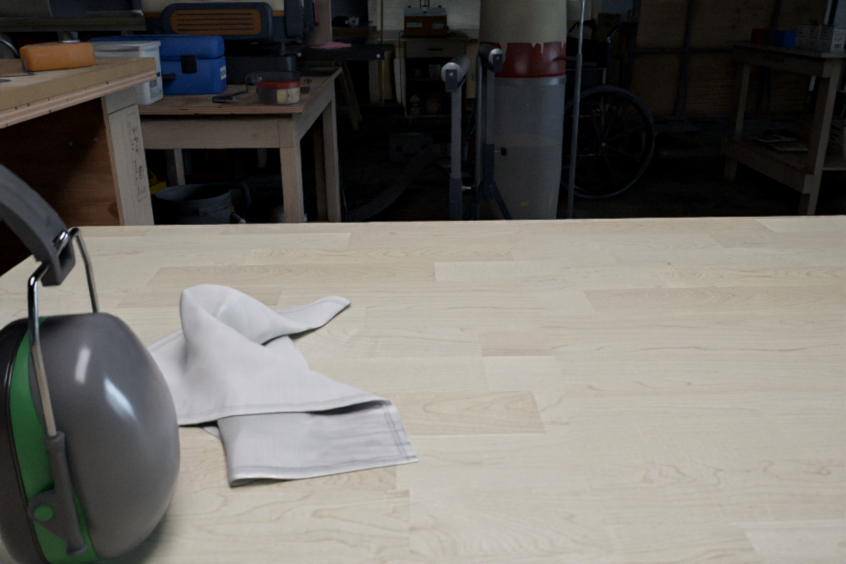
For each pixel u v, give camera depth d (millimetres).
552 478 402
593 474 406
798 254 746
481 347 554
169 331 586
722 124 4763
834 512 374
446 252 762
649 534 360
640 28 4689
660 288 662
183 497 390
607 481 400
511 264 726
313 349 553
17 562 321
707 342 559
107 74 1116
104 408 302
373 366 527
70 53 1098
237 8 2203
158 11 2240
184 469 413
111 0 8202
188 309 511
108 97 1197
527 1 2841
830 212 3873
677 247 770
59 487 297
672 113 4932
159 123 1888
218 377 466
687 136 6003
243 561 345
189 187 2655
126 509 316
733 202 4078
